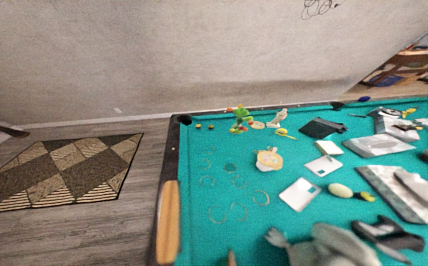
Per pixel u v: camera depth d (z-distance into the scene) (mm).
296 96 1860
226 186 438
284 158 524
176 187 362
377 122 668
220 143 606
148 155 1367
